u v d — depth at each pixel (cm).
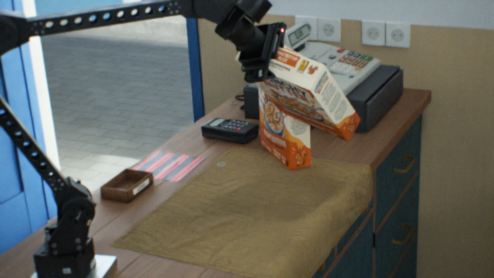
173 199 204.3
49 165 158.9
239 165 221.9
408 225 278.8
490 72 263.6
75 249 164.6
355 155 225.0
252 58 168.5
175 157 229.0
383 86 249.2
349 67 255.1
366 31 276.3
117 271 173.4
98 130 501.4
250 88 250.8
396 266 271.1
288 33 258.0
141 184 207.8
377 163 225.4
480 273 292.7
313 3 282.1
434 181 287.1
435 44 268.2
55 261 164.7
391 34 272.7
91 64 635.7
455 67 268.2
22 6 354.6
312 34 285.7
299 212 194.6
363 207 213.4
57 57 658.6
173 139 242.1
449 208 288.4
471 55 264.3
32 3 368.2
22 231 370.3
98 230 191.0
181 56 645.2
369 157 223.3
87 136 492.8
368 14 274.7
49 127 390.4
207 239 184.4
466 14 260.0
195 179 214.8
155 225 191.8
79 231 163.5
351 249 222.6
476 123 272.2
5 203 358.1
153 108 534.3
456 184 283.8
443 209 289.6
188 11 157.2
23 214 369.2
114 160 456.7
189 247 181.4
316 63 168.9
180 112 524.9
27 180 367.9
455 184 283.9
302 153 216.9
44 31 149.3
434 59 270.3
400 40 272.1
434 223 293.4
